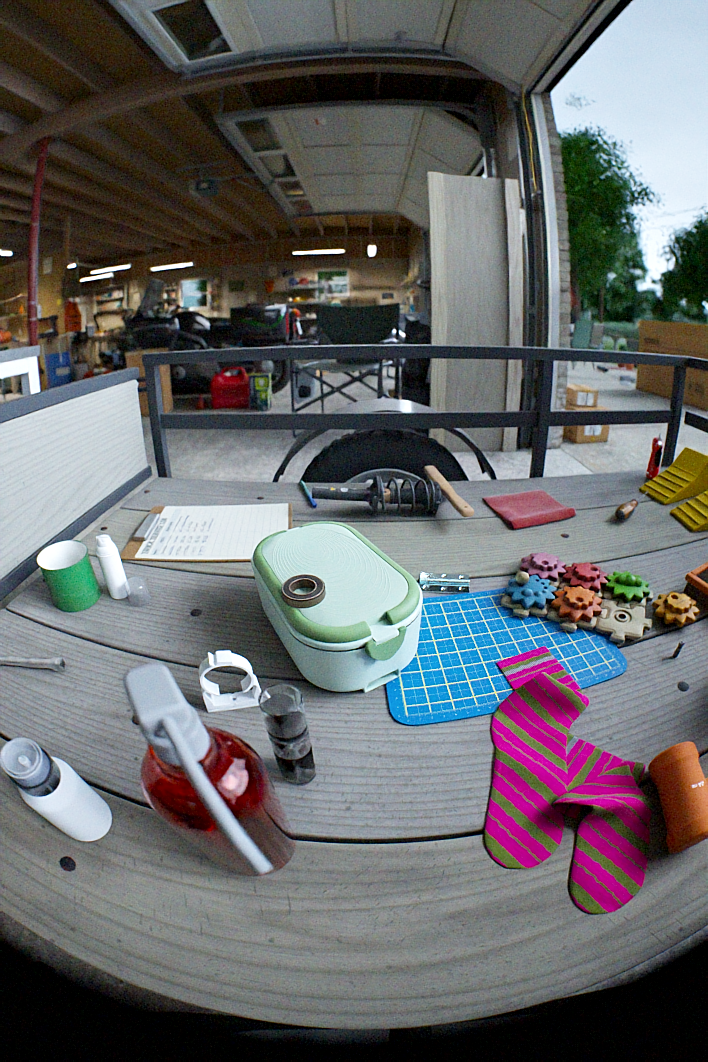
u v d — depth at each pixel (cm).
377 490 77.0
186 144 411.0
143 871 12.3
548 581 51.0
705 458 73.3
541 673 33.0
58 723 25.4
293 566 45.2
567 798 18.6
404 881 14.5
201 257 988.0
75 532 64.4
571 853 13.7
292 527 75.7
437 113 273.4
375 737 30.6
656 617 40.5
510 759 25.4
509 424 95.1
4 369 92.6
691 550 53.5
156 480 97.1
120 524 72.6
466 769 25.7
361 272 986.1
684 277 1376.3
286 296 955.1
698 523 58.9
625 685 31.1
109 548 48.5
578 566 52.0
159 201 574.0
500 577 57.0
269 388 379.2
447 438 244.6
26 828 11.2
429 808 21.8
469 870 14.7
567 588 48.5
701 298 1349.0
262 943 7.9
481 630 45.4
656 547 57.4
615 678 32.6
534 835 16.7
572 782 21.1
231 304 1012.5
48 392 59.0
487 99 261.0
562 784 21.0
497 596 52.1
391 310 290.3
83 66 185.4
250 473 215.9
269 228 888.0
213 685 33.4
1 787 14.0
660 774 16.5
